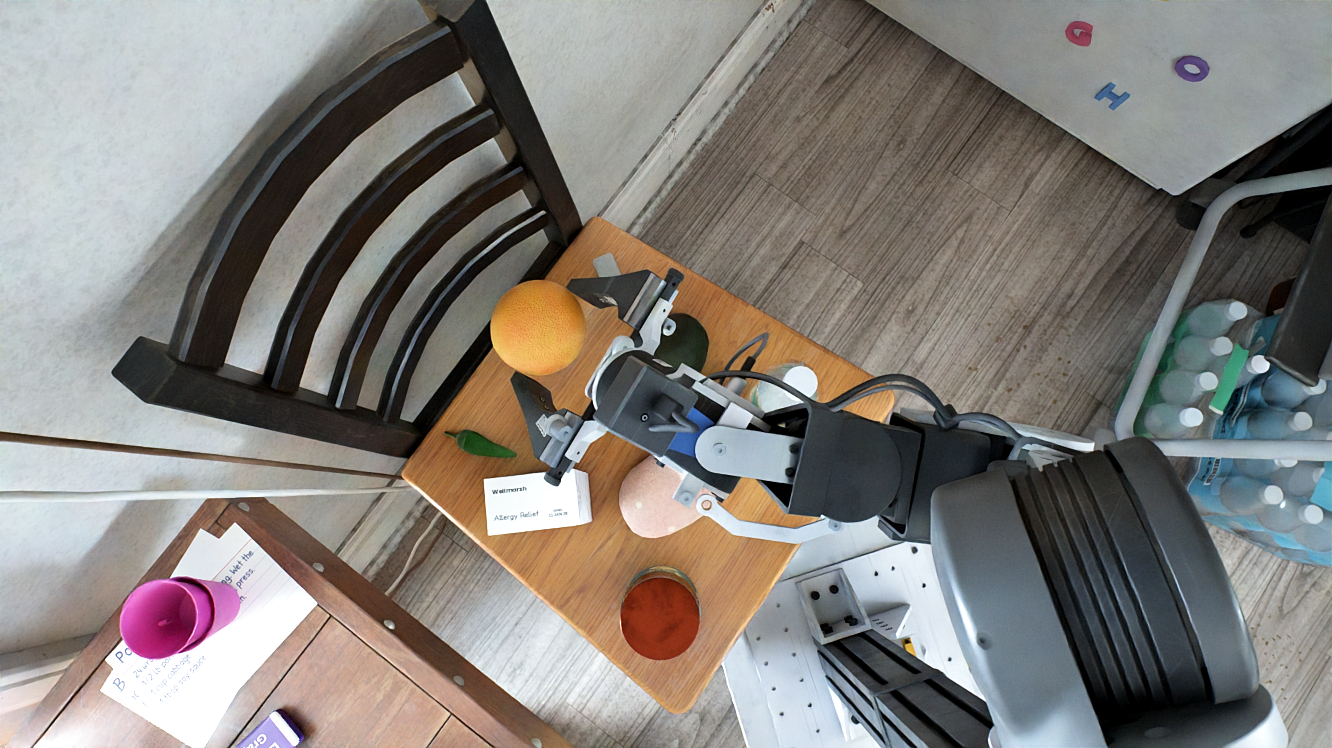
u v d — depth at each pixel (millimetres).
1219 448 1184
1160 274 1551
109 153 486
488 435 909
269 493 704
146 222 544
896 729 656
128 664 690
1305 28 1047
